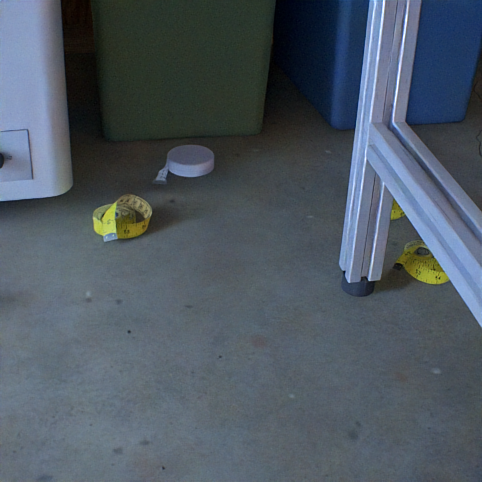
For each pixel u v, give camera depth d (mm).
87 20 1635
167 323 850
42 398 744
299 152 1218
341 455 696
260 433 717
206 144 1231
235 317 863
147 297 889
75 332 831
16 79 898
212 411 739
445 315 876
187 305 879
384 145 743
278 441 709
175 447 699
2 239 981
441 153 1235
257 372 788
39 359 792
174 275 927
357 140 822
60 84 925
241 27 1149
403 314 876
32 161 958
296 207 1072
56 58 904
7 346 807
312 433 718
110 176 1132
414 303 894
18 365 783
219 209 1061
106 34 1122
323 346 826
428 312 880
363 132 801
